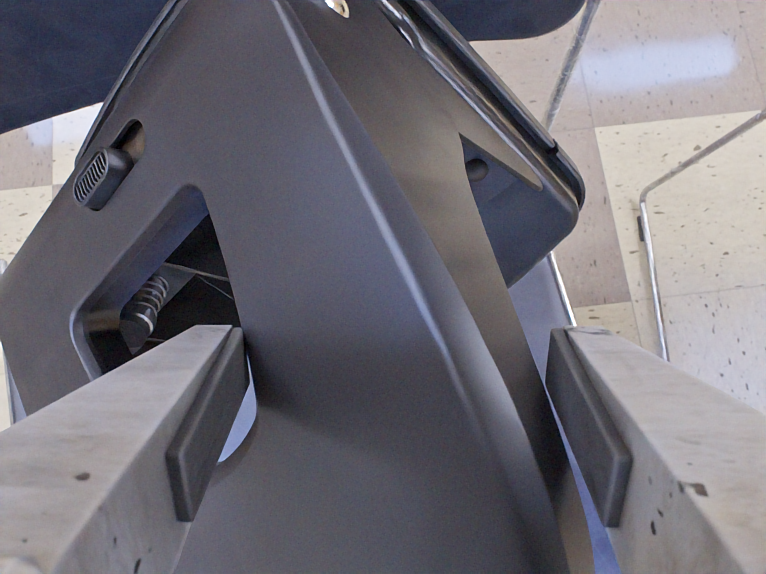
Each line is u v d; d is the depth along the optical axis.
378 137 0.087
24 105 0.375
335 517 0.090
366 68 0.100
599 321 0.956
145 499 0.065
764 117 0.678
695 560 0.054
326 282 0.088
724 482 0.057
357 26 0.109
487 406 0.077
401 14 0.151
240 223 0.097
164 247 0.121
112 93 0.172
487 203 0.179
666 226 0.992
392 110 0.098
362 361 0.085
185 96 0.104
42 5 0.321
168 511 0.071
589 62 1.057
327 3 0.104
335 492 0.090
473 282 0.085
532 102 1.039
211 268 0.173
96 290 0.123
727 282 0.972
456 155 0.109
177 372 0.081
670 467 0.059
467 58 0.163
